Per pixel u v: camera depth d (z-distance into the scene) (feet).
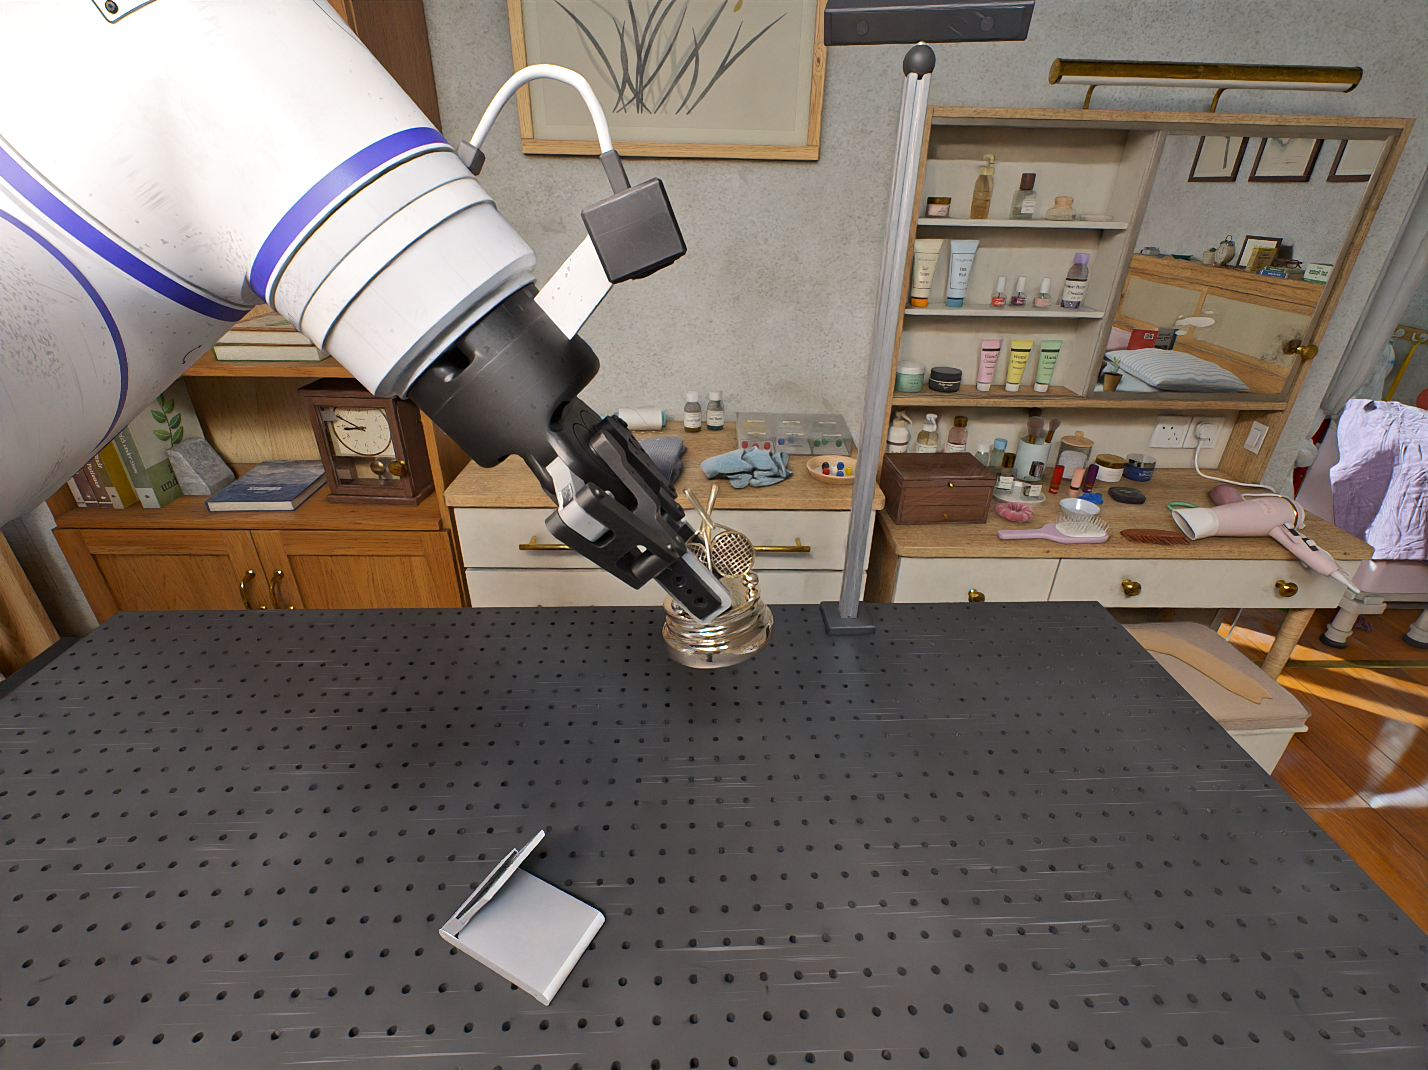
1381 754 6.055
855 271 4.935
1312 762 5.957
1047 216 4.587
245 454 5.475
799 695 2.388
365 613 2.792
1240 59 4.355
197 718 2.234
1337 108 4.492
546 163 4.575
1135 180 4.420
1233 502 4.720
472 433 0.911
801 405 5.410
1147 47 4.317
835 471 4.430
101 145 0.693
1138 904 1.705
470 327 0.852
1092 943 1.615
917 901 1.705
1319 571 4.204
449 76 4.332
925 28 1.828
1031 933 1.634
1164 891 1.738
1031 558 4.435
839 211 4.744
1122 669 2.548
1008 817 1.937
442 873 1.750
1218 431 5.485
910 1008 1.493
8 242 0.621
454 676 2.447
